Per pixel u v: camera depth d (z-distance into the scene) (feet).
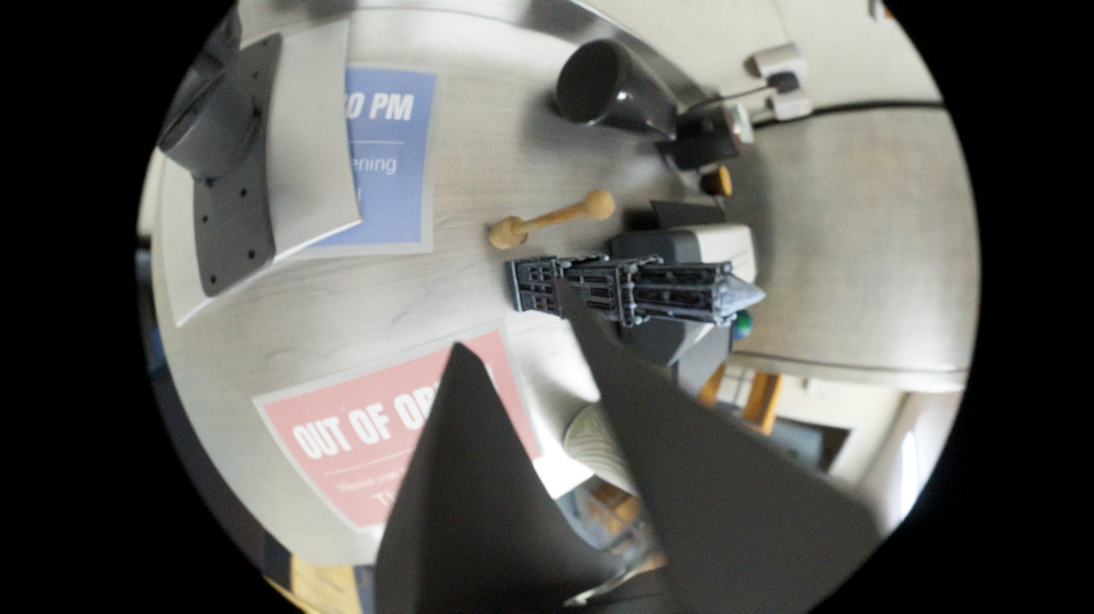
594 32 0.665
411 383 0.463
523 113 0.623
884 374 0.644
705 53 0.767
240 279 0.203
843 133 0.787
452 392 0.181
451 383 0.186
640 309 0.338
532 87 0.636
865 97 0.468
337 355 0.373
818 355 1.239
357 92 0.358
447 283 0.523
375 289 0.430
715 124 0.760
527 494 0.170
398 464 0.416
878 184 0.649
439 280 0.512
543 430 0.666
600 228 0.789
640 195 0.919
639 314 0.352
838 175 0.940
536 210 0.653
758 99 1.086
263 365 0.253
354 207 0.375
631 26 0.659
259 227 0.229
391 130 0.425
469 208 0.549
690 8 0.497
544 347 0.669
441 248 0.514
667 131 0.695
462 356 0.221
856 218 0.886
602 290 0.377
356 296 0.406
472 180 0.551
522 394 0.626
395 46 0.387
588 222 0.759
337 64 0.288
